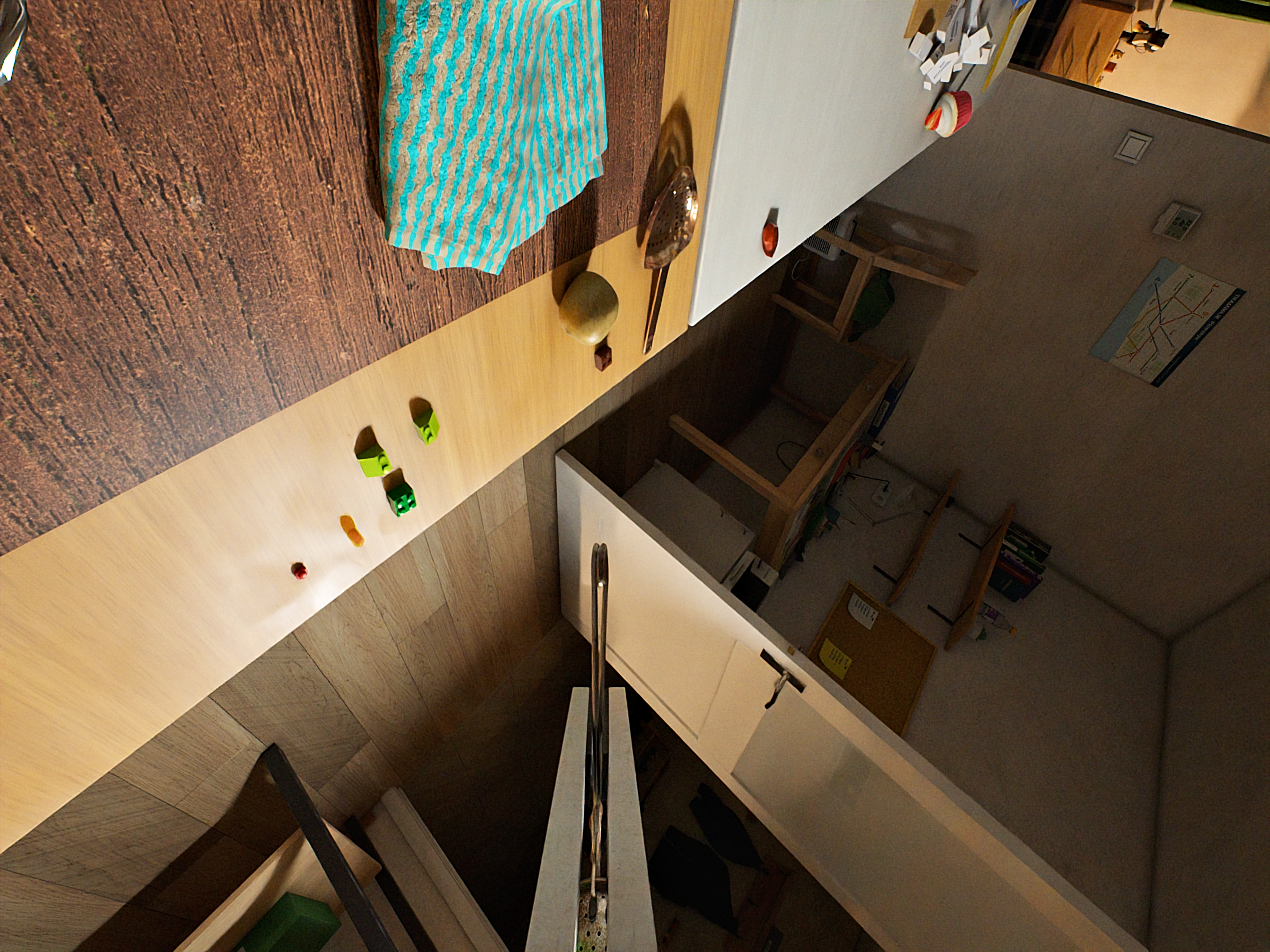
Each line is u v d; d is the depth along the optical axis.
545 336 0.434
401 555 1.485
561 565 2.279
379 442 0.350
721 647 1.718
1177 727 2.405
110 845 1.168
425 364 0.351
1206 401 2.248
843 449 2.494
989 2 1.016
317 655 1.404
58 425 0.216
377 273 0.294
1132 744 2.425
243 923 1.323
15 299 0.191
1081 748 2.391
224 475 0.280
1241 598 2.465
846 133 0.747
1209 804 2.033
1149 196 2.083
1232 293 2.051
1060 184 2.243
